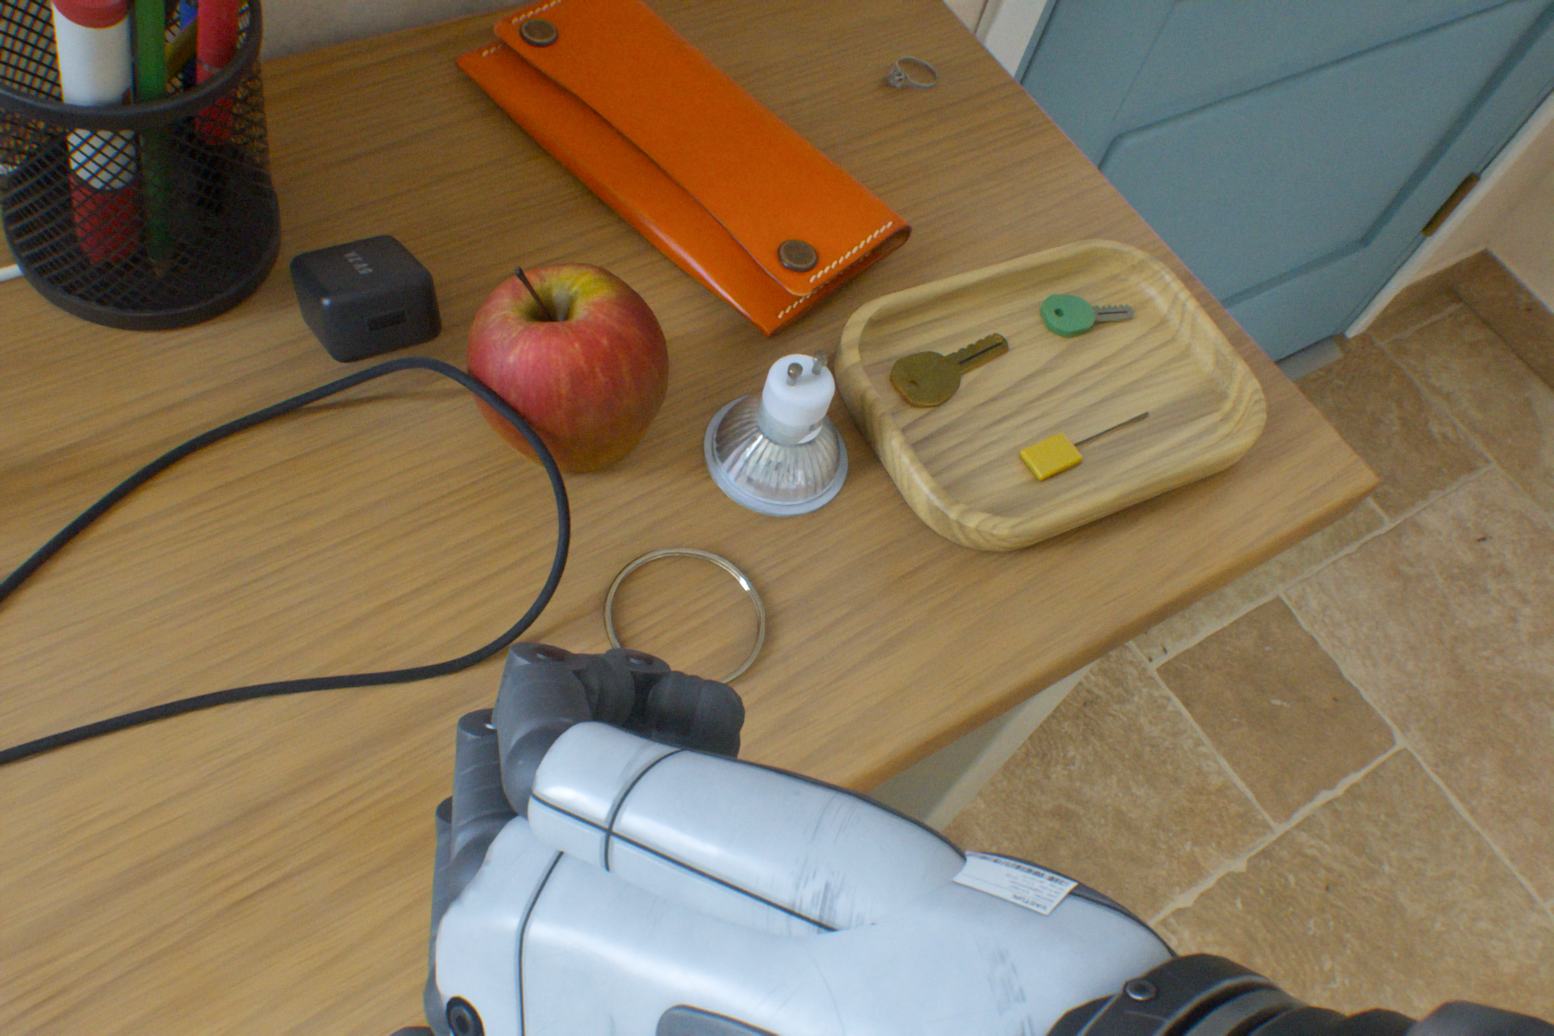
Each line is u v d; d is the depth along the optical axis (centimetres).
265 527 40.2
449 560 40.9
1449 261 176.7
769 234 48.0
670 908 18.2
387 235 44.1
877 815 18.1
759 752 39.7
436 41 52.5
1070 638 44.1
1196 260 126.9
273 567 39.6
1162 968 15.9
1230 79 98.7
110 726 35.9
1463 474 168.4
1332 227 141.6
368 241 43.6
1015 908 16.8
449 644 39.5
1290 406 51.9
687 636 41.2
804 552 43.7
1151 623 46.8
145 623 37.9
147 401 41.6
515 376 38.6
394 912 35.2
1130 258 52.1
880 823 17.9
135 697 36.7
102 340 42.4
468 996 19.6
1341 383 172.4
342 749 37.2
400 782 37.0
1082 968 16.0
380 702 38.1
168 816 35.3
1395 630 153.1
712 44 55.8
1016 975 16.1
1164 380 50.3
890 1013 16.4
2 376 41.0
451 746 37.9
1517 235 177.1
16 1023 32.1
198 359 42.7
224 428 41.2
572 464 41.5
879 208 49.6
